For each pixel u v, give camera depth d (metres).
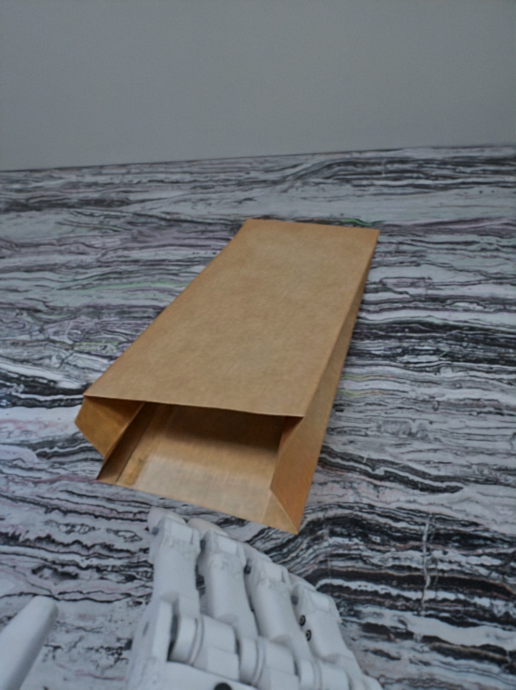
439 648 0.213
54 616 0.142
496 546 0.239
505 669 0.205
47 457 0.308
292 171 0.523
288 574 0.199
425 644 0.215
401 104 0.493
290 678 0.129
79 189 0.555
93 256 0.458
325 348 0.268
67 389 0.346
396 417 0.296
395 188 0.474
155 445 0.304
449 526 0.248
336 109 0.505
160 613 0.125
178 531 0.170
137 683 0.114
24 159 0.598
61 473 0.299
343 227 0.437
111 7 0.461
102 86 0.518
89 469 0.298
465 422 0.288
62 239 0.486
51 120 0.555
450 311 0.352
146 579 0.249
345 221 0.446
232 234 0.454
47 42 0.492
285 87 0.495
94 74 0.510
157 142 0.558
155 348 0.297
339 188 0.487
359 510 0.260
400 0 0.427
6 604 0.249
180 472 0.288
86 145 0.573
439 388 0.307
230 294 0.348
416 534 0.248
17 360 0.373
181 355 0.285
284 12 0.446
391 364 0.325
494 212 0.427
